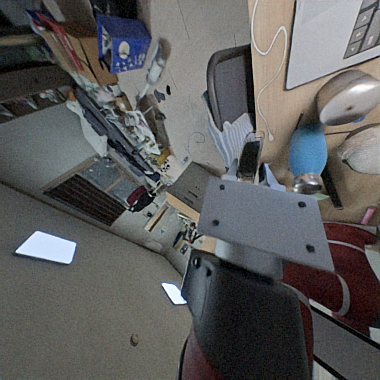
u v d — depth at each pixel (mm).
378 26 162
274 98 302
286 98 289
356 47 184
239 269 88
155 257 3726
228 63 265
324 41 196
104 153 2667
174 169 2415
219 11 597
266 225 91
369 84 153
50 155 2099
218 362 57
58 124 2128
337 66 208
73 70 1137
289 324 59
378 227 406
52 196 2132
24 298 747
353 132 260
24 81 1507
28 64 1555
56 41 959
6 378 459
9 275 801
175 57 871
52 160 2125
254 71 283
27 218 1448
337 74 222
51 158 2113
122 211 3182
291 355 53
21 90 1499
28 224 1370
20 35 1219
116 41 698
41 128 1977
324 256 78
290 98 285
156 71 943
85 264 1424
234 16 585
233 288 70
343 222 472
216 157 1468
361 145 220
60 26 889
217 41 689
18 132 1797
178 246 4618
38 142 1971
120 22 694
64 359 627
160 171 2962
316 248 81
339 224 472
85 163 2495
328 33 189
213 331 65
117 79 1343
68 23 1017
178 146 1727
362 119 243
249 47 303
